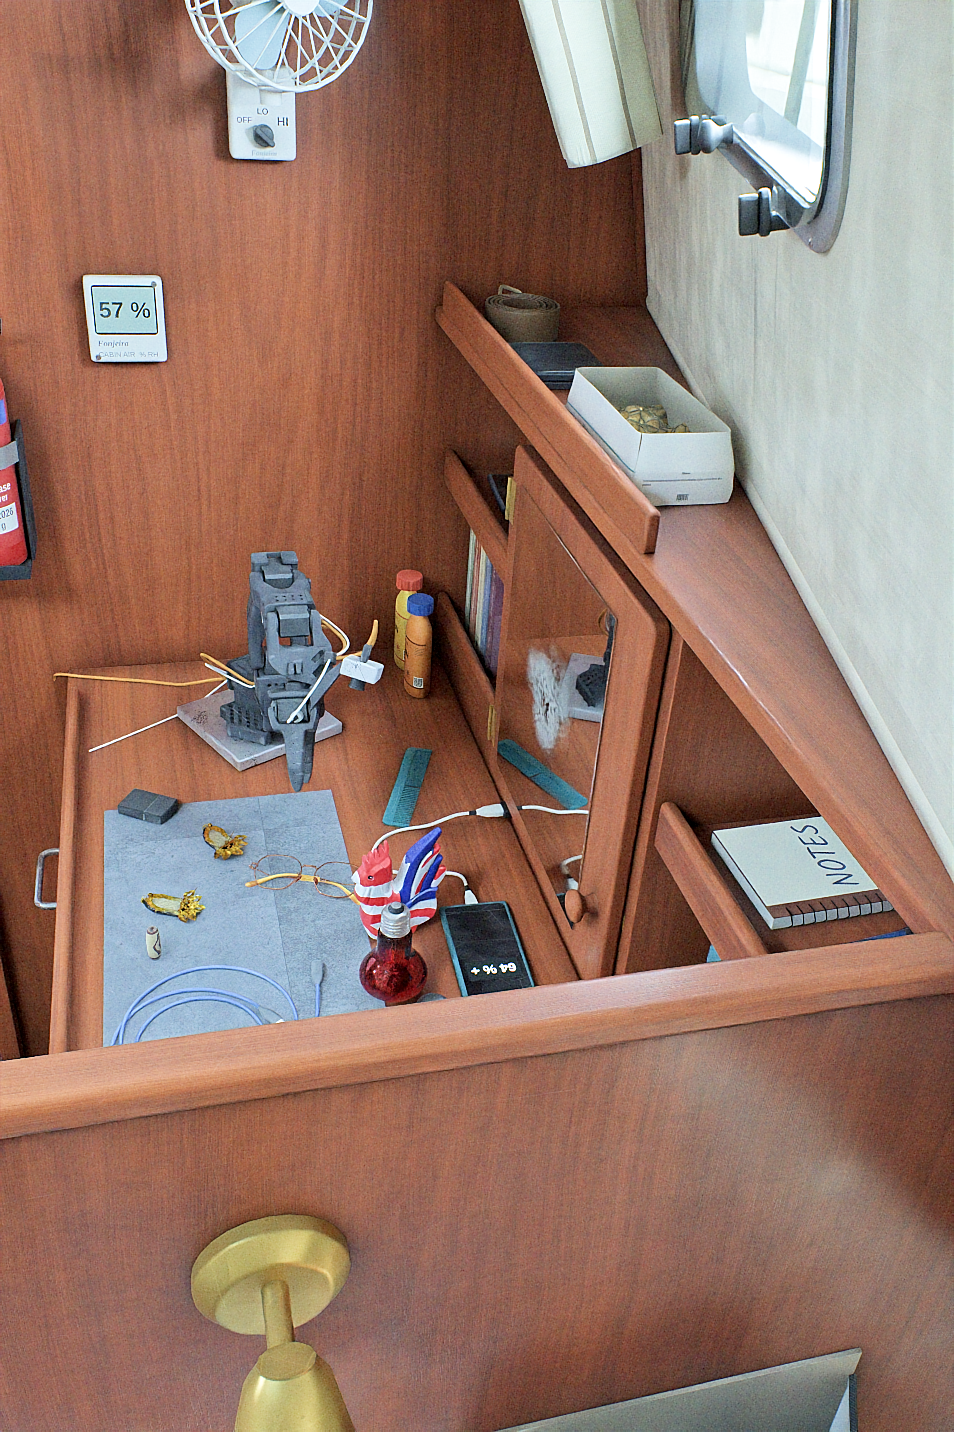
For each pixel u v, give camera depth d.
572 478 1.060
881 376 0.644
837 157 0.655
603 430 1.050
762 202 0.760
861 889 0.930
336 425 1.549
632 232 1.511
